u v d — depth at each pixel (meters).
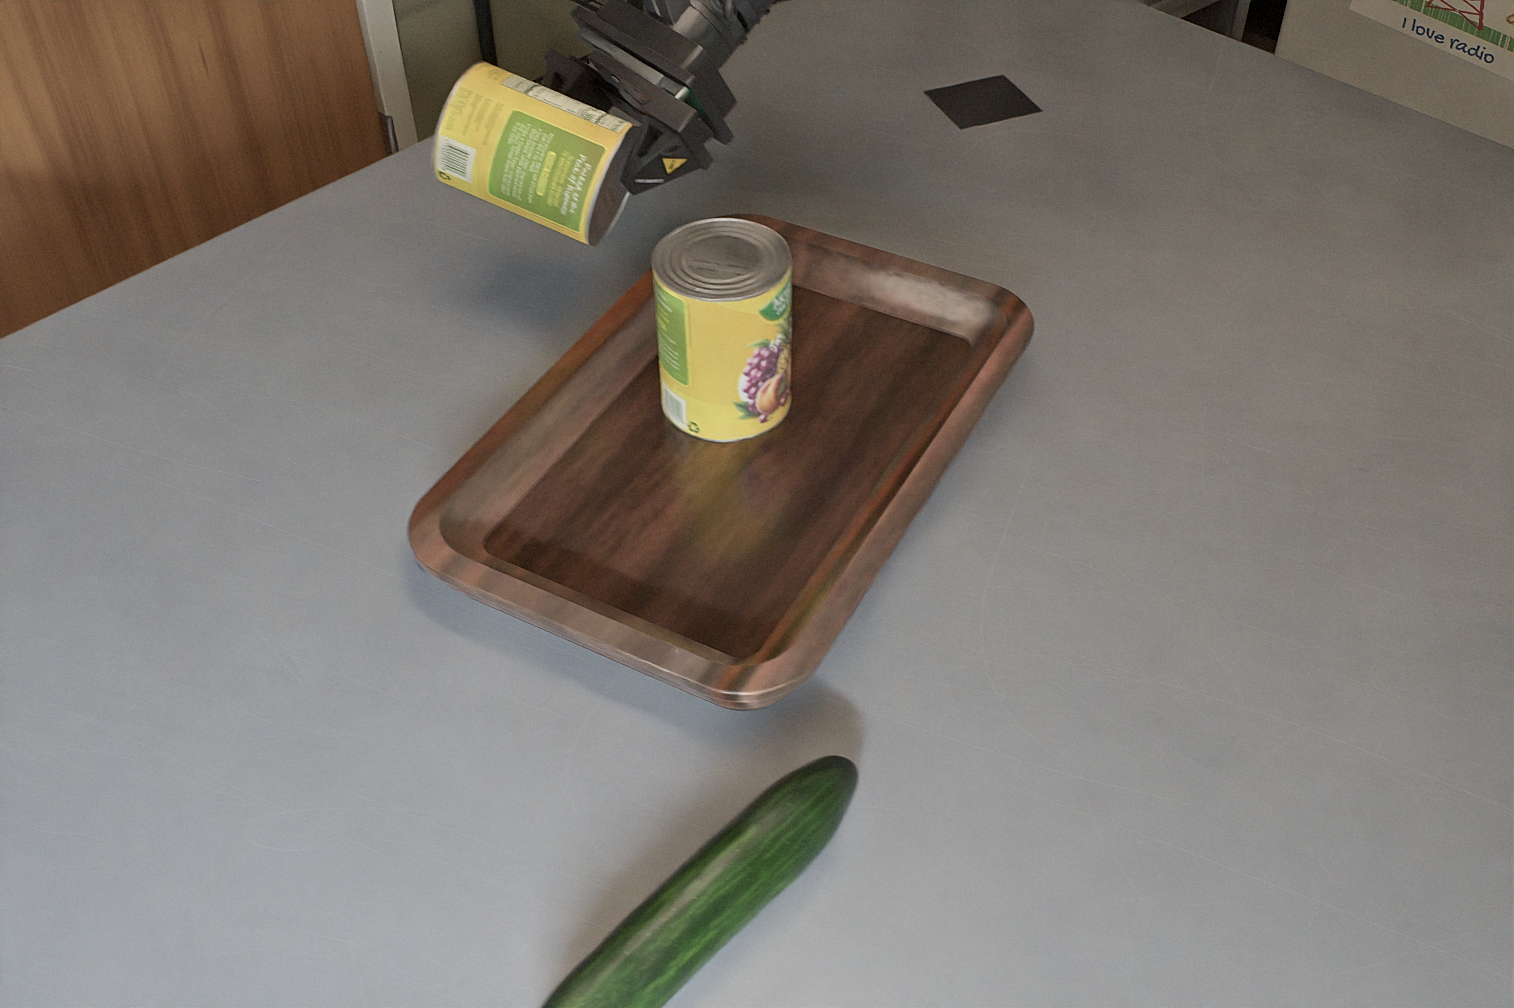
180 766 0.710
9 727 0.728
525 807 0.692
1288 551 0.804
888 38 1.228
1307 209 1.041
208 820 0.688
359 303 0.974
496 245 1.019
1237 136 1.112
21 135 1.753
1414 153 1.094
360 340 0.946
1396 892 0.654
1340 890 0.655
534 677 0.748
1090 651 0.756
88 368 0.929
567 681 0.745
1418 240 1.013
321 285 0.989
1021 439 0.871
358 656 0.758
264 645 0.764
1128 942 0.639
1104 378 0.910
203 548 0.815
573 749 0.715
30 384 0.918
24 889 0.662
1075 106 1.146
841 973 0.630
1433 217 1.033
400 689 0.743
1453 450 0.860
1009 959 0.634
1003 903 0.653
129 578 0.799
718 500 0.812
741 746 0.716
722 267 0.797
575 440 0.847
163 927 0.648
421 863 0.671
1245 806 0.687
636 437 0.850
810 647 0.710
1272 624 0.767
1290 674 0.743
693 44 0.861
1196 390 0.901
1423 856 0.667
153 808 0.693
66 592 0.792
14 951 0.640
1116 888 0.658
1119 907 0.651
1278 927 0.643
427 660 0.756
